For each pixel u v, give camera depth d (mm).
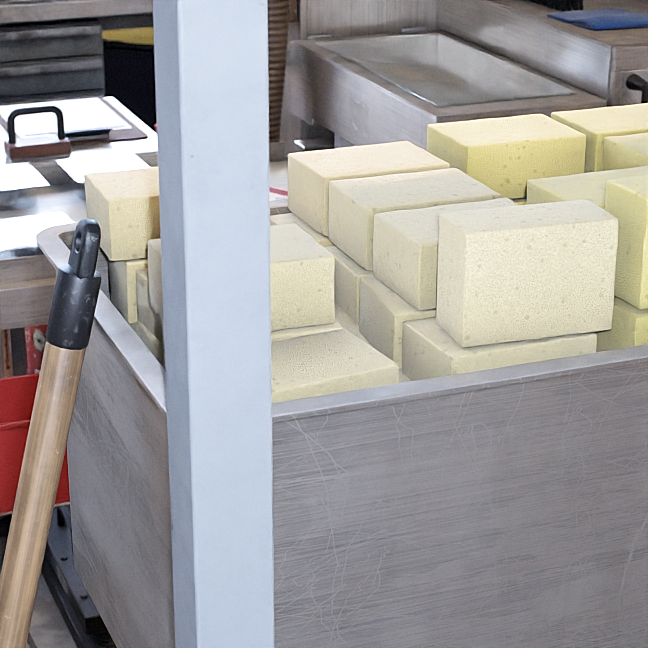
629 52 2433
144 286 1015
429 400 868
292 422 841
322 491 862
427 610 914
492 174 1112
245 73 710
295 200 1119
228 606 799
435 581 909
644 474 938
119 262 1055
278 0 2770
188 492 777
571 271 904
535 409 895
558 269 901
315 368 879
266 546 795
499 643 941
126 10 4258
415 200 1019
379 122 2555
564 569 940
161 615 947
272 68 2813
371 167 1089
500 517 911
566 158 1129
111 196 1026
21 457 2150
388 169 1084
